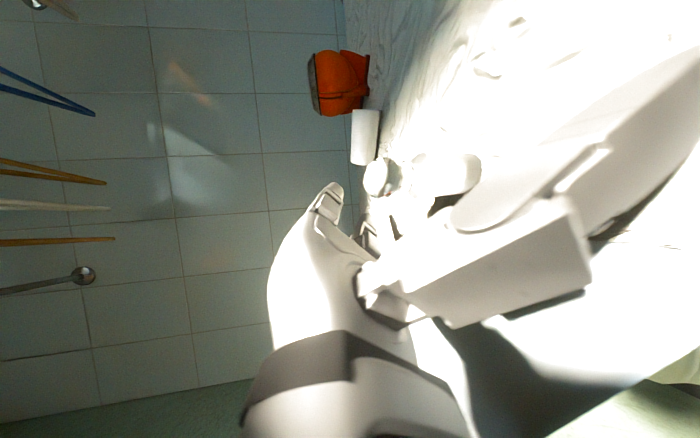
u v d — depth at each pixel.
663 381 0.362
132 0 0.458
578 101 0.056
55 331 0.470
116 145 0.468
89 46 0.451
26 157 0.445
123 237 0.480
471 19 0.090
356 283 0.060
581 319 0.061
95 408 0.482
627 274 0.051
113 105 0.463
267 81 0.507
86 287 0.475
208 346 0.520
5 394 0.463
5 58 0.431
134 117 0.470
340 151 0.542
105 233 0.474
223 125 0.498
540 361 0.075
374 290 0.052
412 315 0.058
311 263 0.058
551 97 0.063
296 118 0.521
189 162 0.492
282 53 0.508
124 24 0.458
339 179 0.545
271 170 0.519
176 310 0.505
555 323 0.068
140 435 0.403
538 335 0.075
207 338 0.519
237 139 0.504
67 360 0.477
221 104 0.495
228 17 0.487
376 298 0.052
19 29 0.432
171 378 0.511
